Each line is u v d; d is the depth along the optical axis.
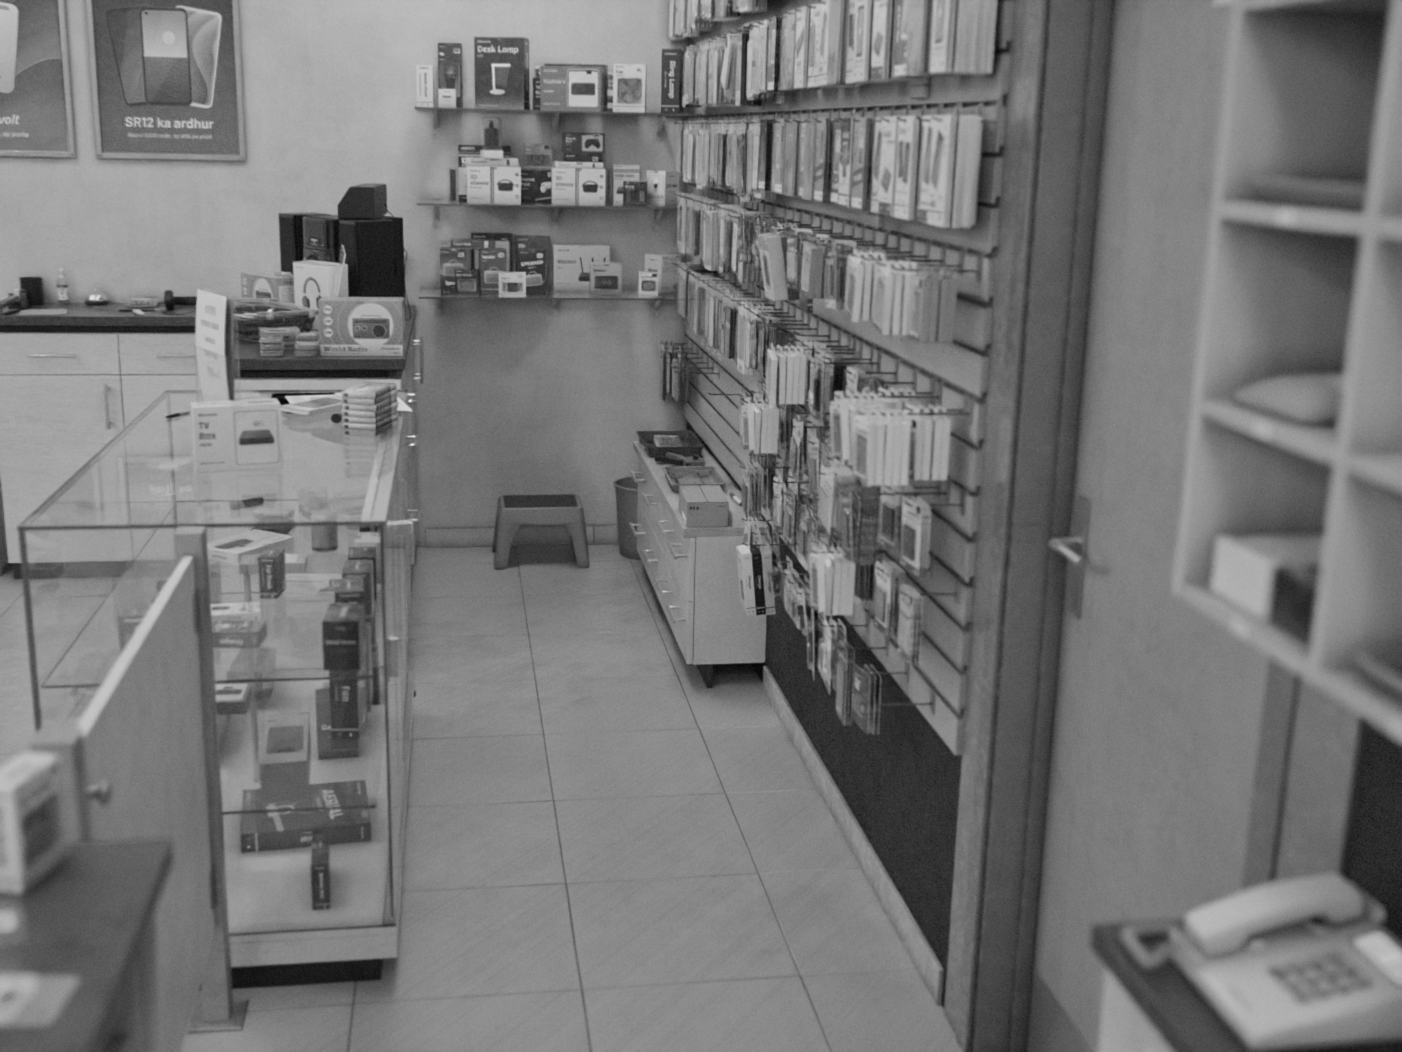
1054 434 2.613
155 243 5.892
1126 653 2.432
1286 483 1.481
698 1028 2.978
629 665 4.993
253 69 5.795
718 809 3.945
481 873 3.576
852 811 3.760
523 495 6.233
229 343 3.835
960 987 2.922
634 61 6.000
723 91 4.848
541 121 6.001
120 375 5.592
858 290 2.989
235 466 3.252
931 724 3.052
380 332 4.701
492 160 5.757
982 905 2.827
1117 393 2.451
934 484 3.009
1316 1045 1.378
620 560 6.211
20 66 5.664
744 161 4.436
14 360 5.517
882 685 3.476
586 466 6.362
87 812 1.859
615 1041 2.929
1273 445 1.469
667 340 6.286
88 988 1.341
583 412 6.305
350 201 5.282
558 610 5.545
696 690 4.782
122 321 5.522
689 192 6.078
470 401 6.223
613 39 5.968
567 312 6.196
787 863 3.660
